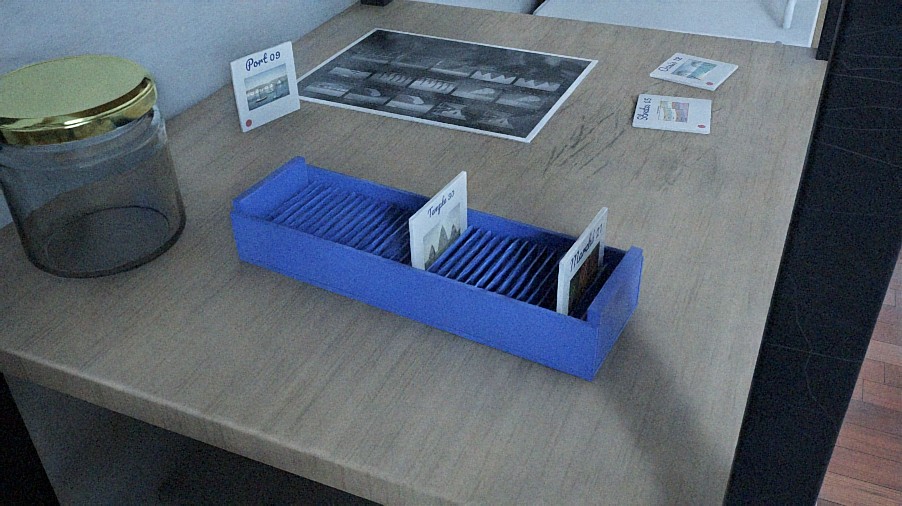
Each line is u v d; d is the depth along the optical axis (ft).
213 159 1.783
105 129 1.295
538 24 2.408
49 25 1.678
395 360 1.248
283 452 1.134
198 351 1.276
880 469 3.958
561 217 1.561
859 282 0.680
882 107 0.602
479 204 1.606
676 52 2.209
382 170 1.725
